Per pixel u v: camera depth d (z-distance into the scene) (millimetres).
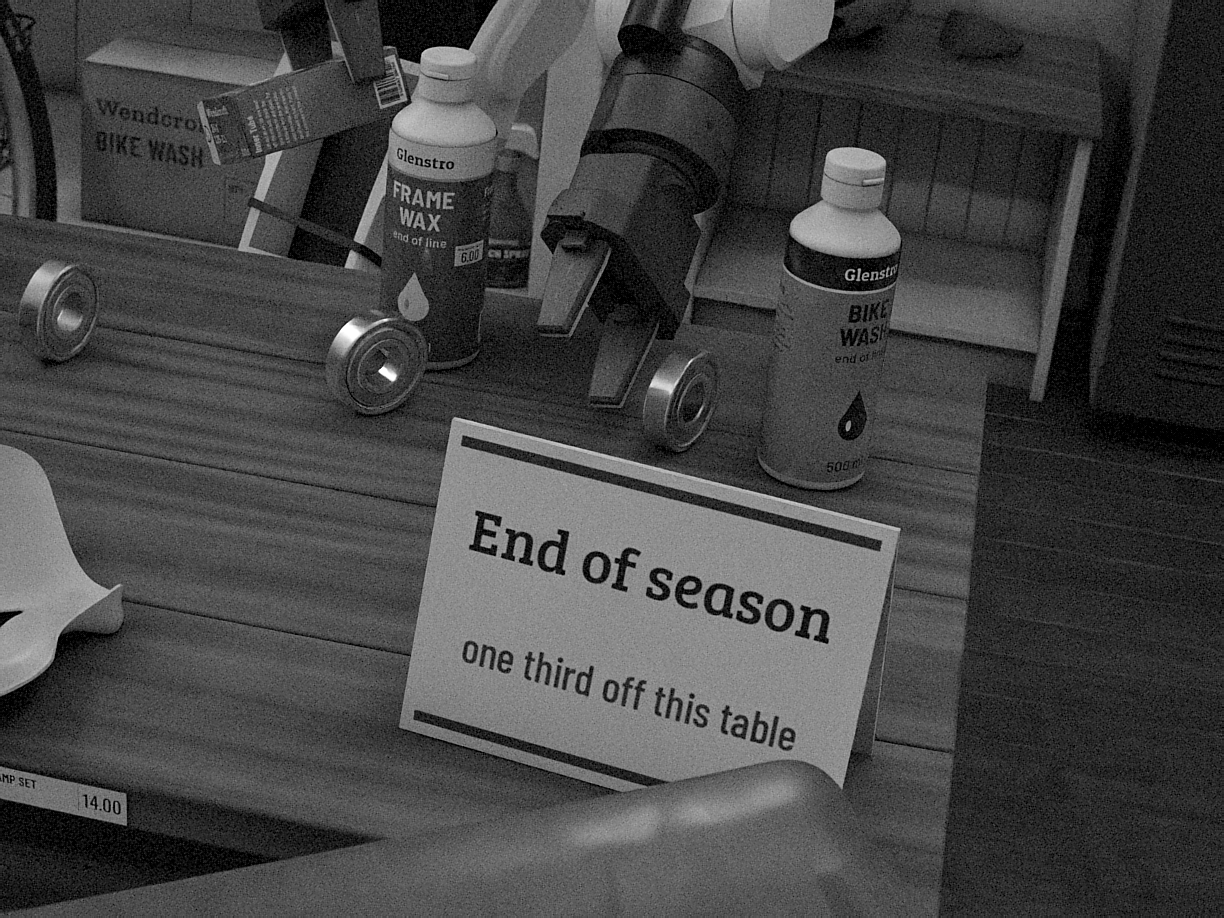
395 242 1395
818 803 847
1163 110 2834
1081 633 2641
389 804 1032
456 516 1061
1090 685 2542
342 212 1715
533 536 1051
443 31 1700
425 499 1284
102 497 1248
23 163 2929
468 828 800
